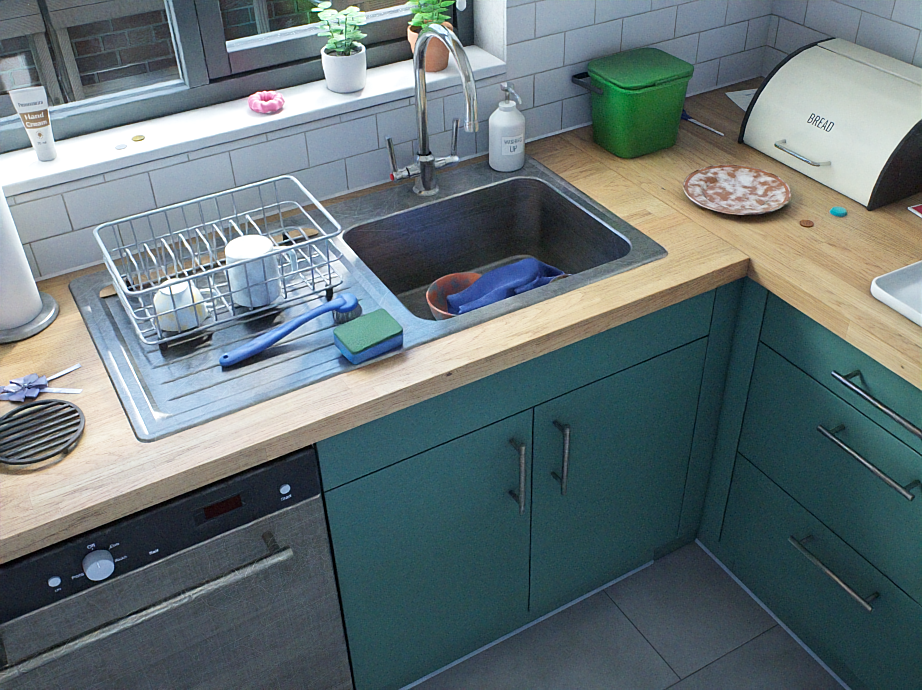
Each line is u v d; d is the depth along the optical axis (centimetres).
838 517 178.4
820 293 161.0
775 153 199.1
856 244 173.0
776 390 182.2
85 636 134.7
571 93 210.1
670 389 186.5
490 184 195.1
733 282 178.8
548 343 155.6
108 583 138.9
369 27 193.1
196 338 156.7
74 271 173.4
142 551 138.5
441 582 181.6
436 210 191.1
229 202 182.3
